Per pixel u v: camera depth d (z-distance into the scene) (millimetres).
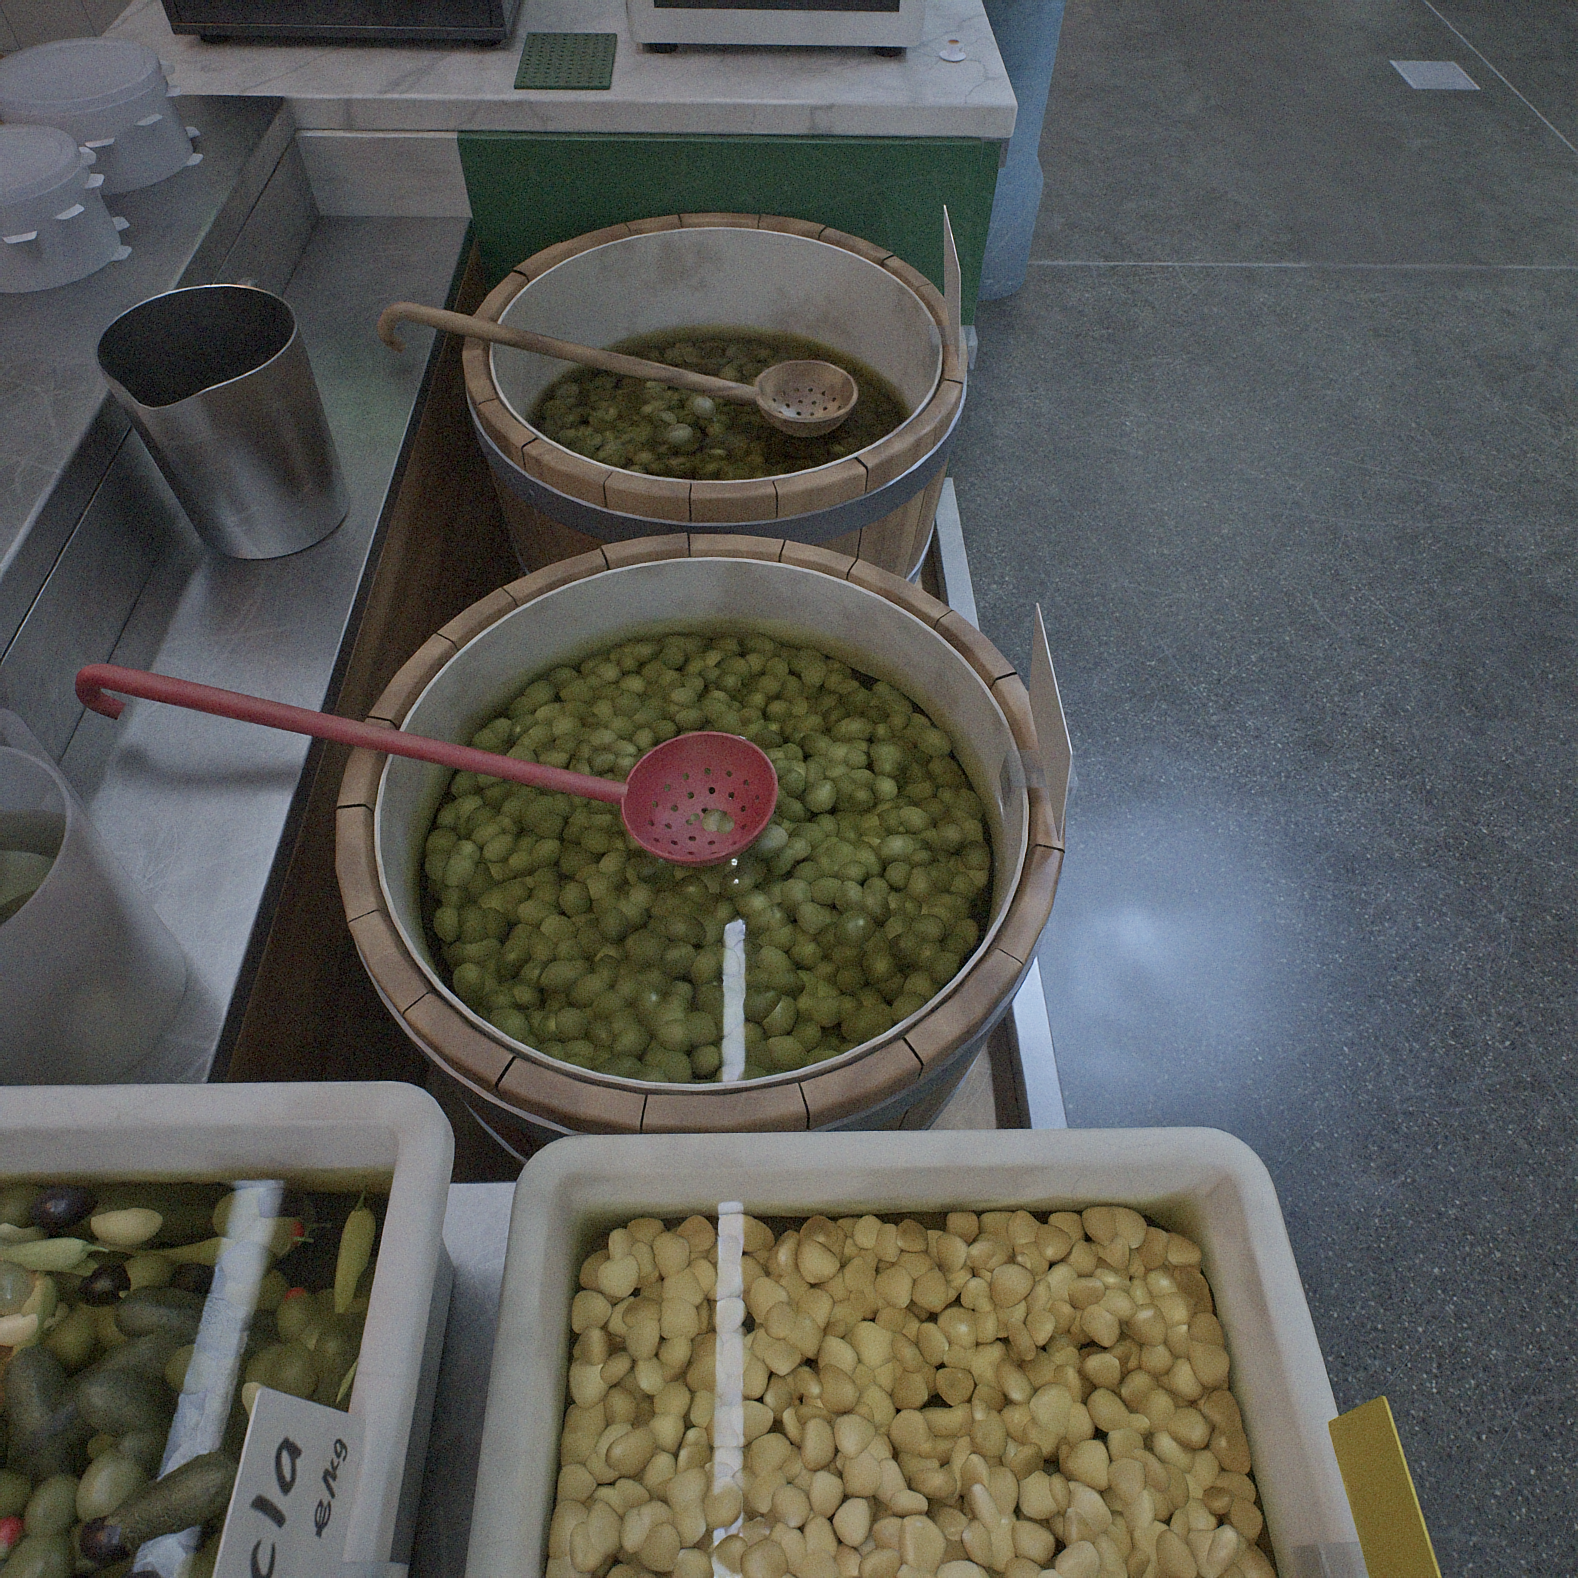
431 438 899
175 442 644
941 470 905
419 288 954
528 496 843
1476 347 2385
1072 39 3381
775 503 789
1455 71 3302
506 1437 371
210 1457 339
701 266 1042
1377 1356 1183
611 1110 511
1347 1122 1338
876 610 733
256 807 620
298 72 983
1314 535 1997
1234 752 1685
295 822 628
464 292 1004
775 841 645
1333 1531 361
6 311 741
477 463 1049
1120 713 1728
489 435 847
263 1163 396
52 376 697
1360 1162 1309
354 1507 309
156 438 649
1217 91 3170
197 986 554
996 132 994
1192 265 2570
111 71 843
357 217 1027
